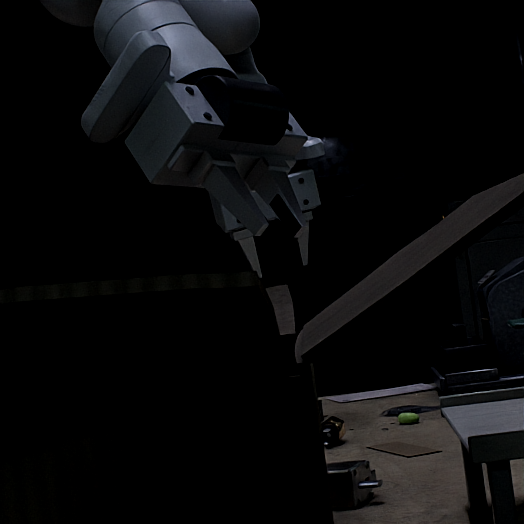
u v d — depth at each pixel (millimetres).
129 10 933
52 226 8249
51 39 7734
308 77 7667
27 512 430
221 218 1469
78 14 996
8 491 430
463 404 919
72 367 390
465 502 930
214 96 872
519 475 1014
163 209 8022
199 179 866
